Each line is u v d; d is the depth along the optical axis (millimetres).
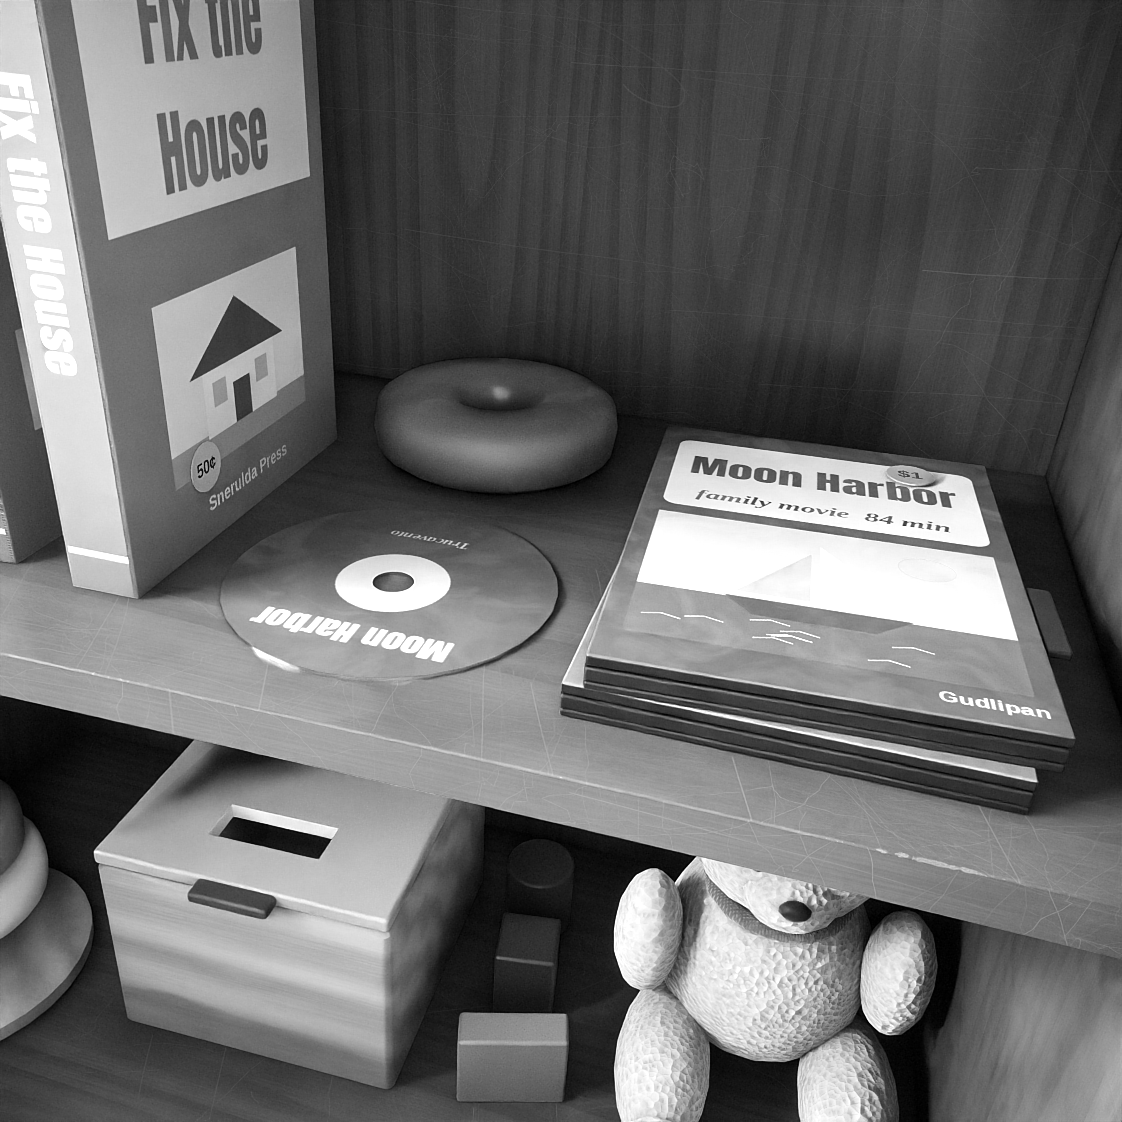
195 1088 539
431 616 369
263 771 568
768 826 290
